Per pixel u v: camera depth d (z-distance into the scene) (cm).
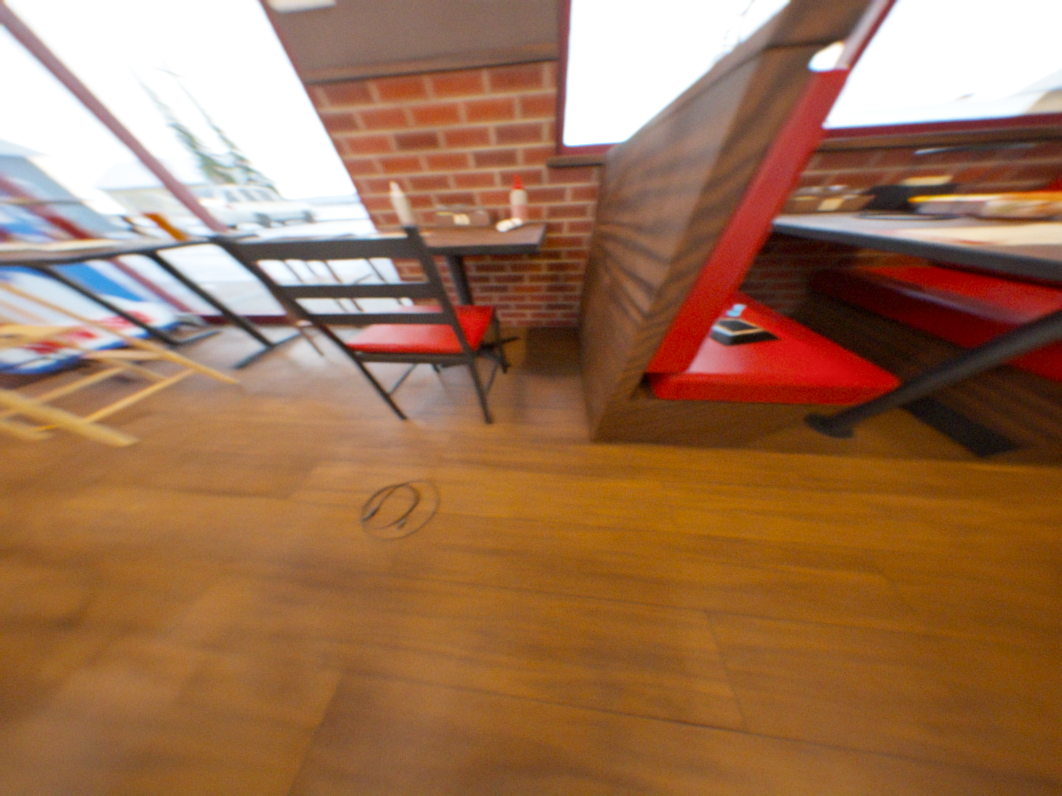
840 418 86.1
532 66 80.5
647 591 56.5
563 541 65.3
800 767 38.8
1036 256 36.0
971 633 49.4
